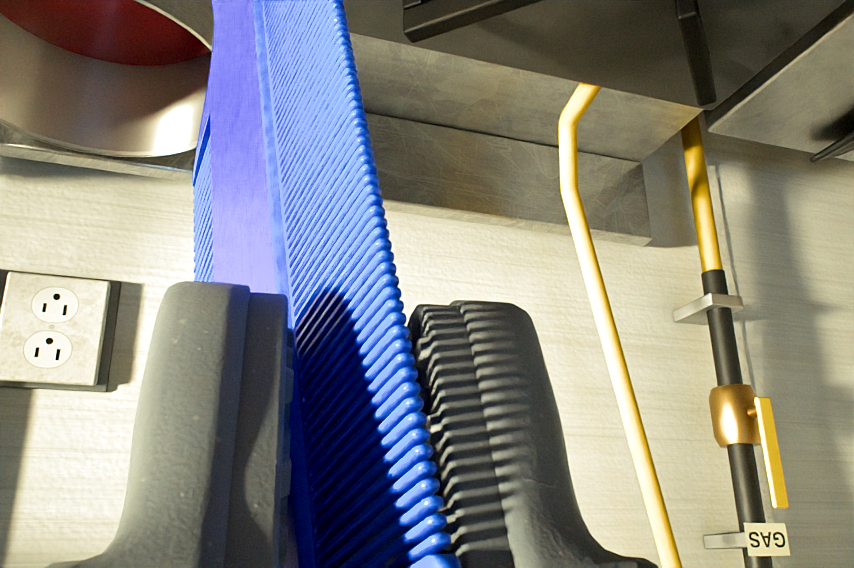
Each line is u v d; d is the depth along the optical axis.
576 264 0.842
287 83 0.094
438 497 0.051
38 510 0.588
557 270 0.830
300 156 0.085
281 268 0.082
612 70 0.596
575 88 0.743
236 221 0.101
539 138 0.828
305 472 0.069
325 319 0.071
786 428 0.865
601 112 0.783
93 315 0.638
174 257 0.691
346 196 0.071
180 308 0.061
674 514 0.778
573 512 0.055
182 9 0.478
